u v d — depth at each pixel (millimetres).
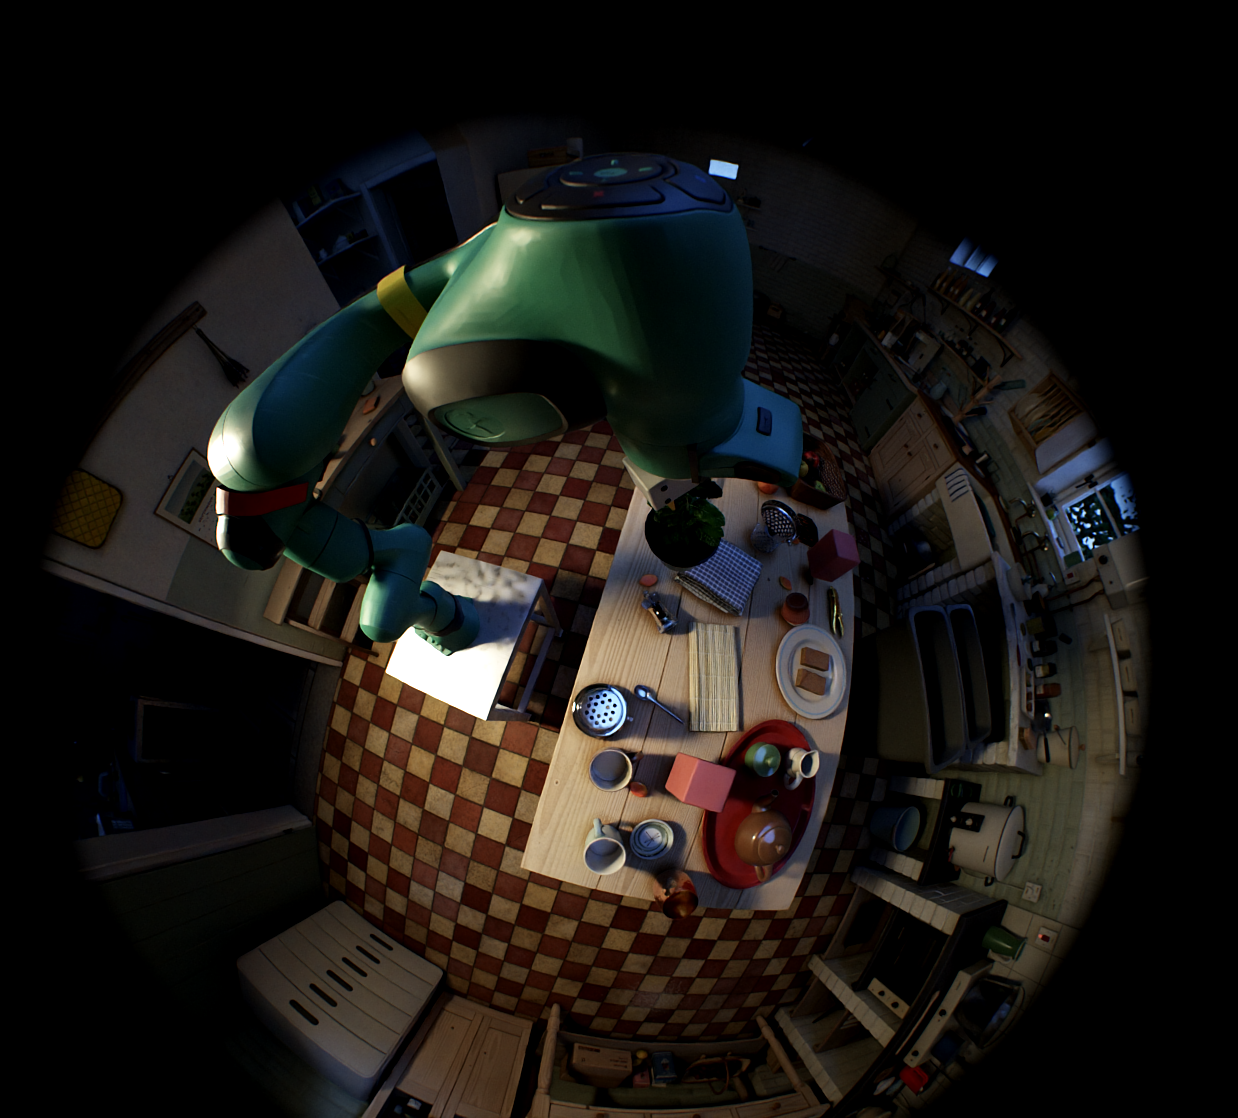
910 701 630
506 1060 708
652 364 83
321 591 1134
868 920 1024
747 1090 593
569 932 1221
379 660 1514
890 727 717
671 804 632
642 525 762
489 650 871
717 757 650
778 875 582
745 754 625
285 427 123
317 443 159
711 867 581
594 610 1539
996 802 651
